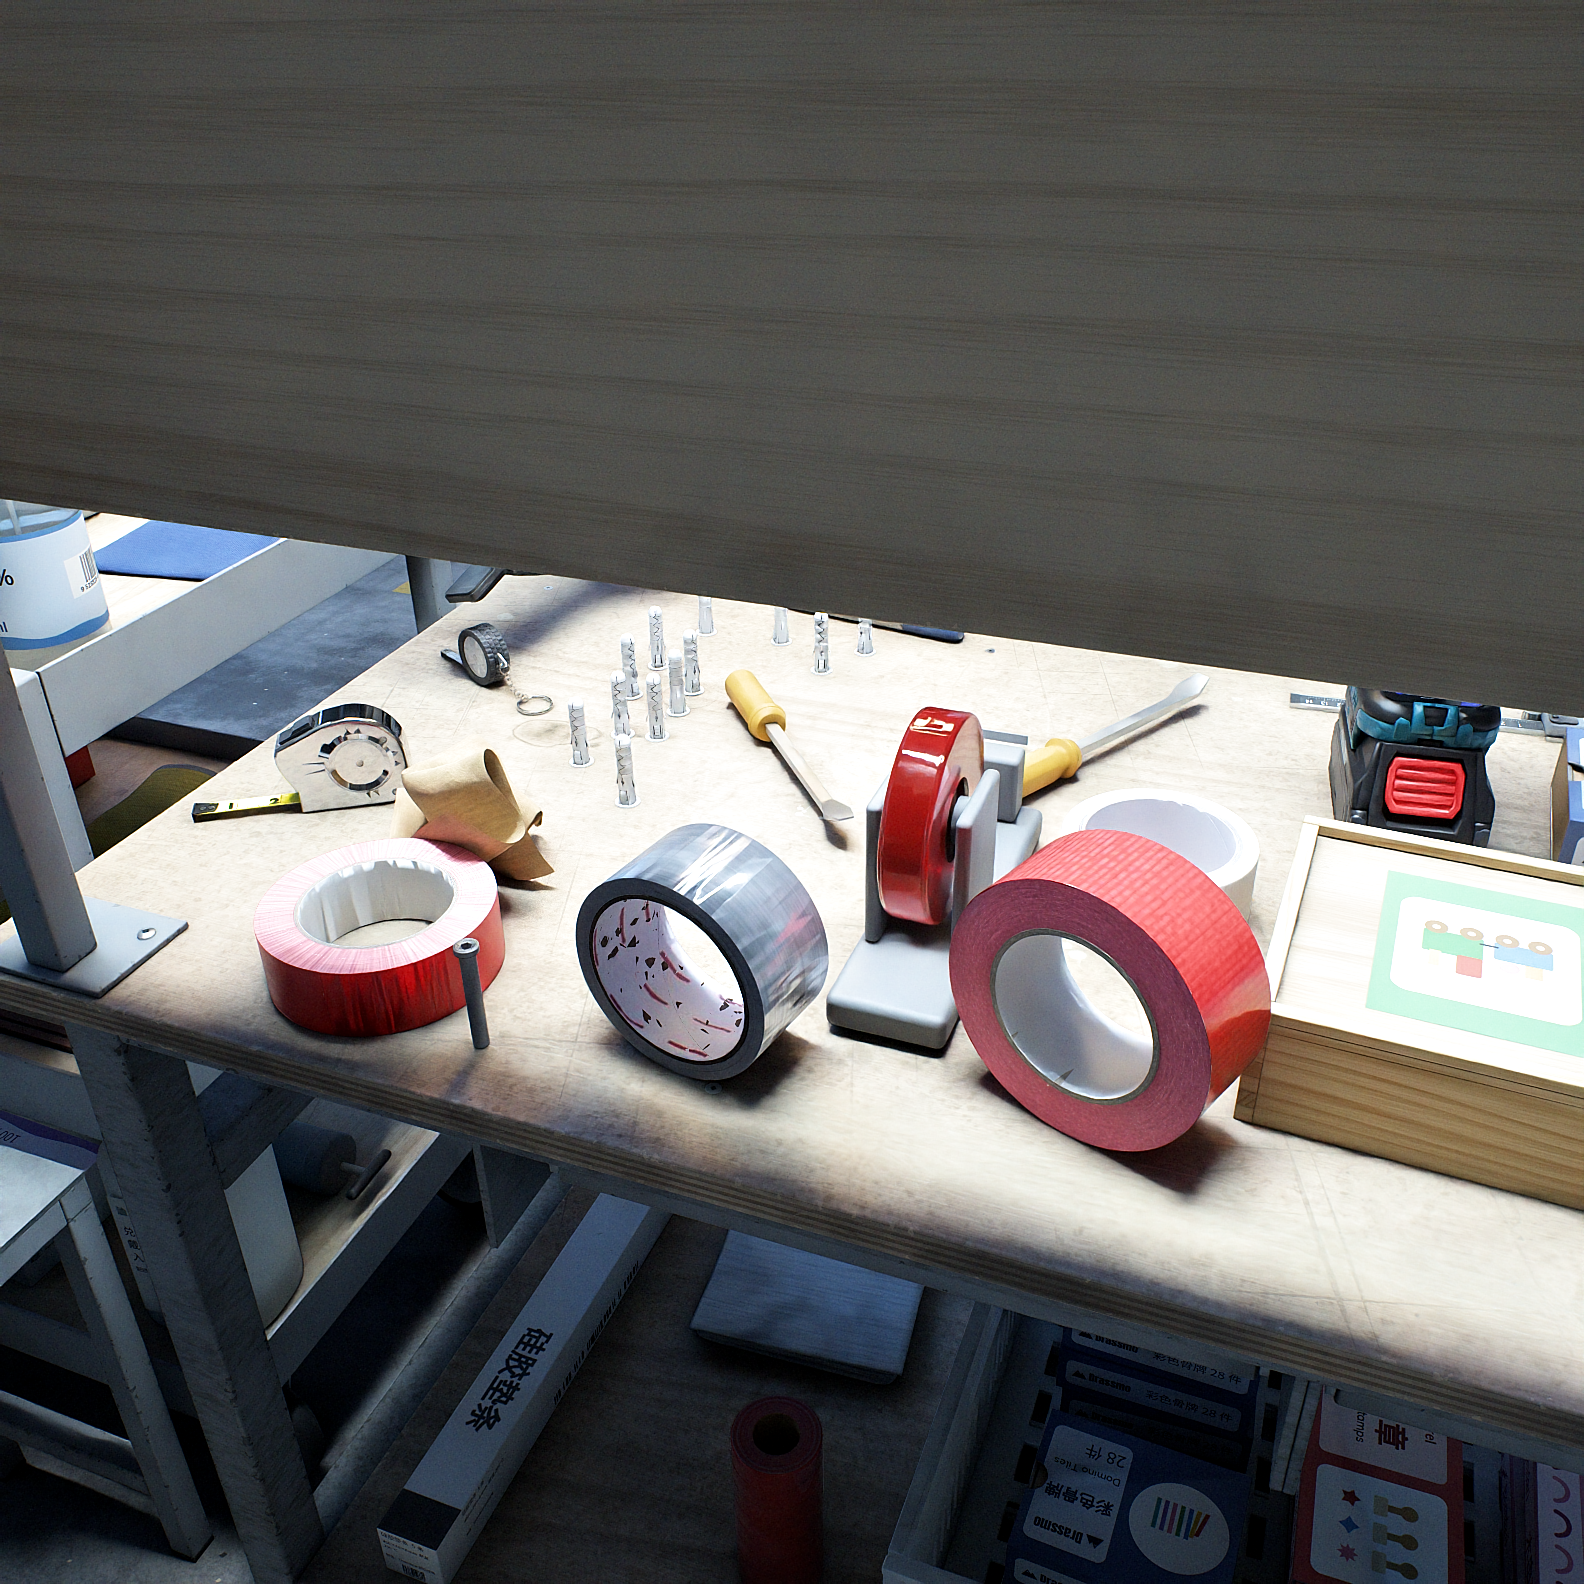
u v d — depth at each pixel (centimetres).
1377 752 79.9
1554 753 92.9
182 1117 85.9
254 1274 123.6
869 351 46.5
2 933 79.2
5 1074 107.3
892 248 44.7
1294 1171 62.4
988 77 41.4
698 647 109.0
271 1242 125.1
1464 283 39.6
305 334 54.0
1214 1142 64.0
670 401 49.9
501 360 51.5
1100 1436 103.6
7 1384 143.4
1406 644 44.8
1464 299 39.8
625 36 44.6
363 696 103.0
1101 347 43.8
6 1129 139.5
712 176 45.6
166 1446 120.9
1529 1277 57.4
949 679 103.6
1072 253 42.9
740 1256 127.7
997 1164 63.1
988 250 43.7
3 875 73.0
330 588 113.2
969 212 43.4
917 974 71.0
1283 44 38.4
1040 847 84.6
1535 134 37.4
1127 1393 109.7
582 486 52.8
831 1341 119.9
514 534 54.9
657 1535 108.3
